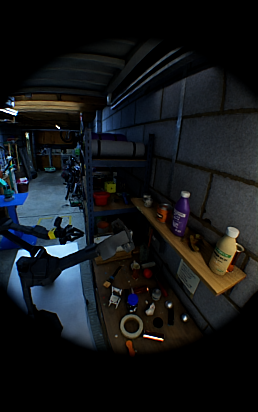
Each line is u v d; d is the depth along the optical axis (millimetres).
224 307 499
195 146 623
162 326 633
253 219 411
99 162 882
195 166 634
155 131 932
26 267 423
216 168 532
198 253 525
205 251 537
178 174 749
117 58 553
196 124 603
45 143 7232
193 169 647
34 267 420
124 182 1389
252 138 393
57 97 2042
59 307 663
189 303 706
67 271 891
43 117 3882
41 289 741
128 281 883
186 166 689
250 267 416
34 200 3916
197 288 652
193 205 663
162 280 904
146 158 1082
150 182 1048
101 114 2708
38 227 795
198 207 634
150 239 1006
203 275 429
